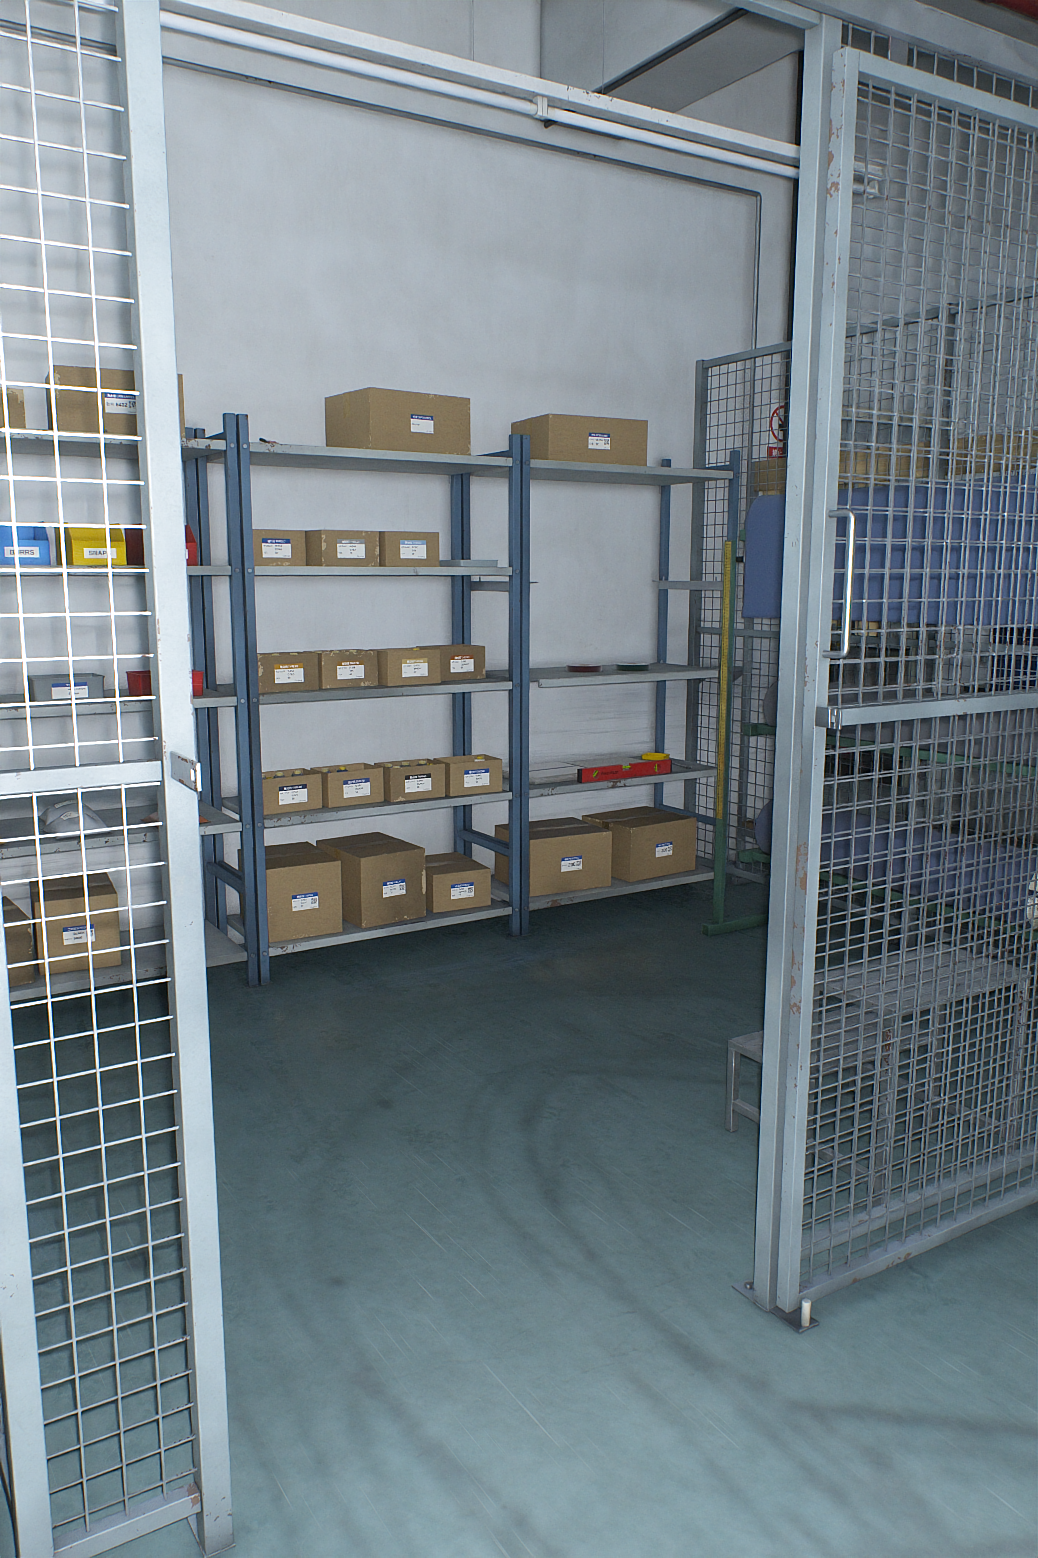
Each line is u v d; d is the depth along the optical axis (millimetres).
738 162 3330
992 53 1870
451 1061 3257
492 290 4423
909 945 4240
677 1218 2464
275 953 3871
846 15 1711
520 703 4239
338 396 3952
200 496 3928
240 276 3928
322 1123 2889
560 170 4497
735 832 5508
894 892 3871
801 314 1856
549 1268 2286
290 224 3989
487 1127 2869
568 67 4239
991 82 5288
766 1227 2130
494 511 4572
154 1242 1523
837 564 3775
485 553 4580
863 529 3672
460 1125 2879
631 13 3922
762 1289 2155
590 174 4568
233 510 3573
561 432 4227
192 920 1461
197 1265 1536
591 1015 3597
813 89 1794
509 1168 2671
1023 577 3218
